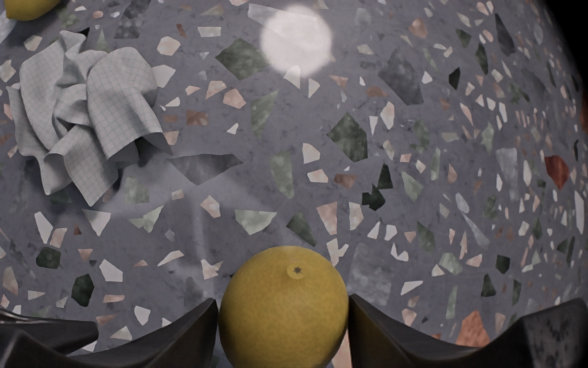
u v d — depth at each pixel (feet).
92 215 0.982
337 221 0.897
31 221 1.009
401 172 0.861
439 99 0.823
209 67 0.912
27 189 1.004
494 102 0.783
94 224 0.983
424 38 0.810
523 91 0.747
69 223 0.993
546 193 0.759
